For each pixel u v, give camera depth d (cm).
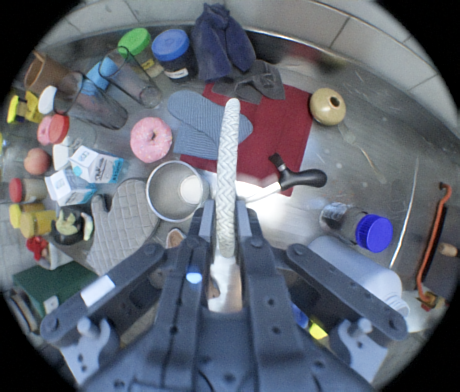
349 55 21.3
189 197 34.1
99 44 28.2
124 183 32.8
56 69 25.7
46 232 32.9
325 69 26.4
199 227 9.1
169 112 33.1
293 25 19.8
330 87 30.5
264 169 32.8
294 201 33.0
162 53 22.3
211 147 32.7
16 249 73.5
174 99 32.7
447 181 28.8
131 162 34.8
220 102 32.4
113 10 18.9
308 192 32.6
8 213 66.3
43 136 33.4
